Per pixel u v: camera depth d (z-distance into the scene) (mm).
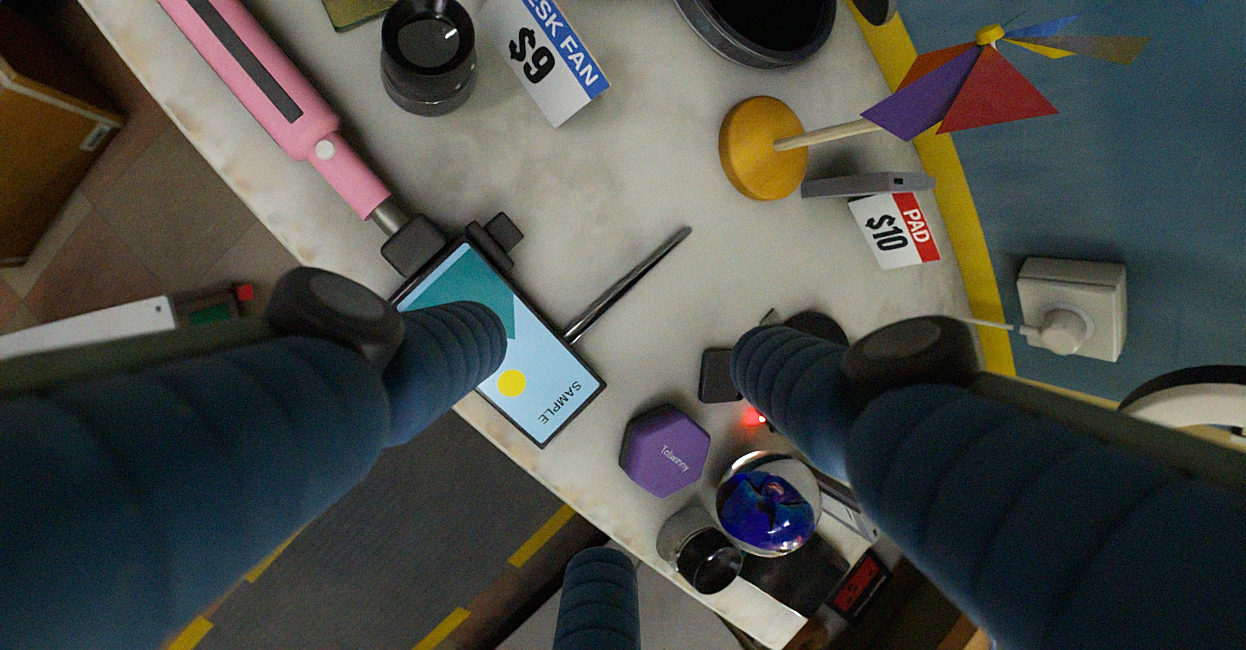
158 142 724
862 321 358
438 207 222
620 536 297
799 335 68
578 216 251
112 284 724
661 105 260
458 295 217
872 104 329
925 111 147
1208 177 171
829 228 327
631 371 280
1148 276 244
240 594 911
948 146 330
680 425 271
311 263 202
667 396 293
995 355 448
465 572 1149
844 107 317
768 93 288
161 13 149
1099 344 286
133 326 536
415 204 217
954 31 256
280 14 174
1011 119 110
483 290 222
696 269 286
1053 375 390
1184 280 219
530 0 186
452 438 1085
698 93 268
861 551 423
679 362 292
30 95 425
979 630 526
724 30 243
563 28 188
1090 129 223
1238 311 191
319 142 174
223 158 176
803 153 290
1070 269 291
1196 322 225
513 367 234
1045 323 307
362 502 1016
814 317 321
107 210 698
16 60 393
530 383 239
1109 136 215
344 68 192
